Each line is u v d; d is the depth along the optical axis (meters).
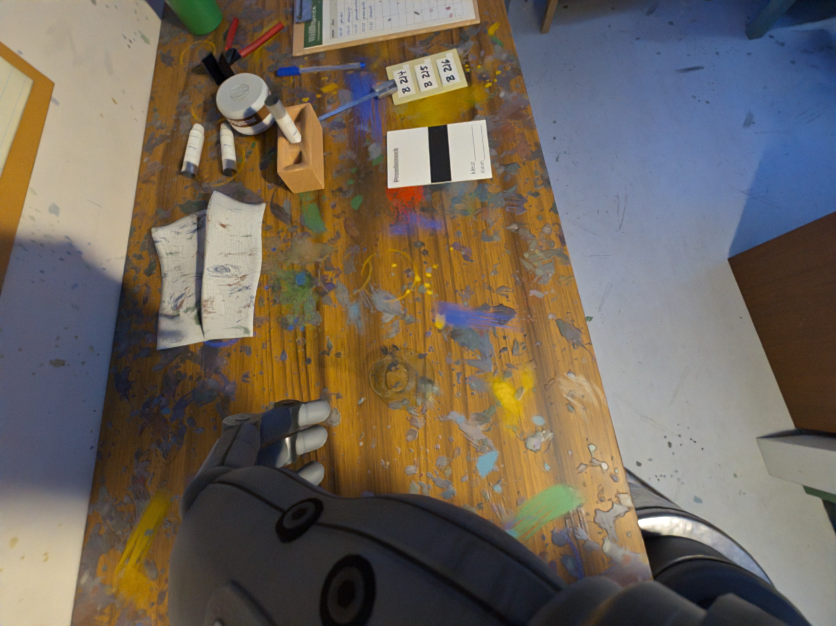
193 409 0.378
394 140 0.441
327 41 0.500
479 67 0.458
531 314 0.360
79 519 0.359
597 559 0.295
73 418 0.365
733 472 1.042
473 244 0.390
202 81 0.518
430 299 0.378
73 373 0.371
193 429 0.371
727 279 1.198
